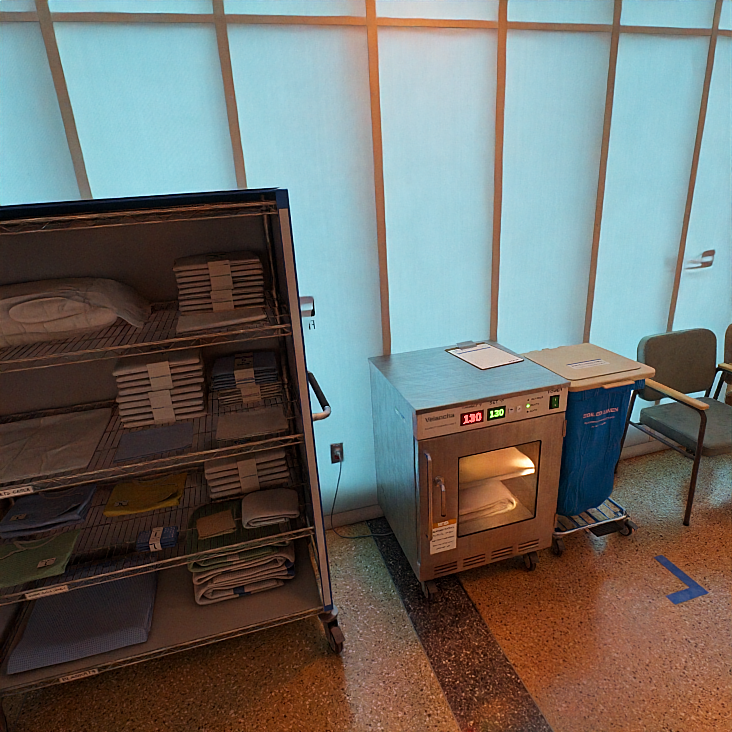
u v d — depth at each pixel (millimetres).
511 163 2262
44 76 1687
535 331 2599
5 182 1754
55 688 1836
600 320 2694
